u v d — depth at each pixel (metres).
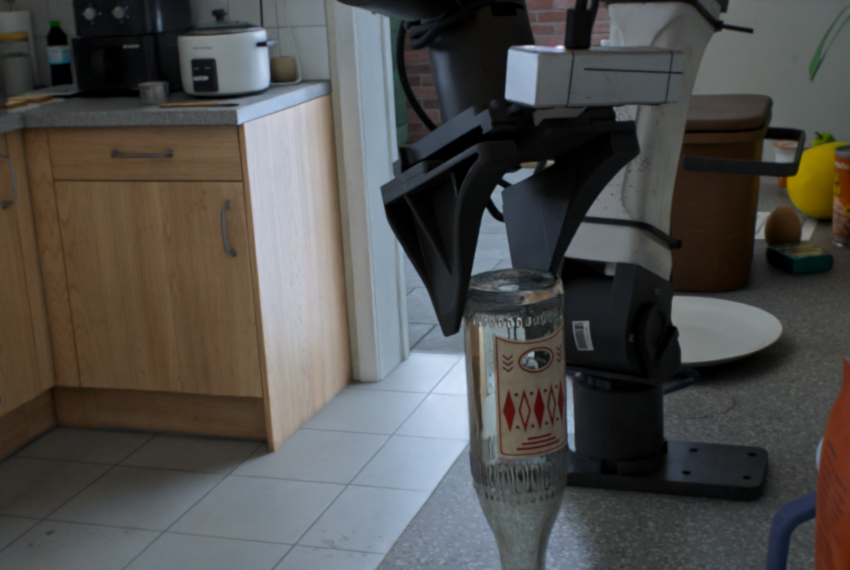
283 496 3.098
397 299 3.994
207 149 3.201
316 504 3.042
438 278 0.678
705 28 0.865
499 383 0.661
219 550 2.837
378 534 2.868
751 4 1.832
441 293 0.678
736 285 1.316
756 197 1.368
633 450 0.862
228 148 3.181
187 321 3.352
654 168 0.840
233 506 3.059
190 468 3.301
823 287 1.311
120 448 3.465
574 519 0.826
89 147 3.307
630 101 0.601
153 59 3.445
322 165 3.627
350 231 3.760
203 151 3.206
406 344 4.052
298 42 3.667
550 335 0.659
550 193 0.686
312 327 3.591
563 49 0.584
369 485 3.132
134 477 3.265
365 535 2.867
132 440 3.517
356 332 3.860
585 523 0.819
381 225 3.838
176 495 3.141
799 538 0.783
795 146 1.743
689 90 0.871
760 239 1.525
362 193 3.722
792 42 1.828
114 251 3.367
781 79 1.846
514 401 0.662
